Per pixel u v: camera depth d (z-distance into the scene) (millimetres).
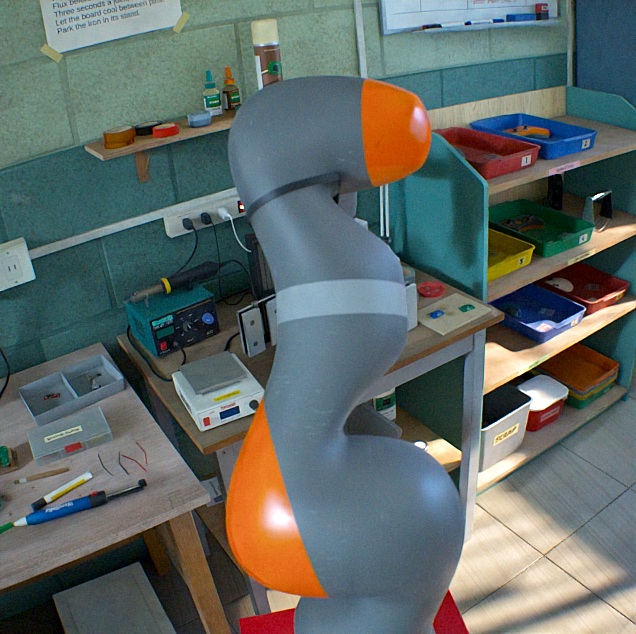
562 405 2116
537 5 1805
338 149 677
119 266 1473
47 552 923
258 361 1360
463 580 1681
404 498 600
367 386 659
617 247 2088
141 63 1323
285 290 671
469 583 1669
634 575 1594
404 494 603
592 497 1883
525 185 2092
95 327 1495
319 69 1558
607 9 1837
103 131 1336
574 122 1977
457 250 1608
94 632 1433
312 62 1540
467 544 1794
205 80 1416
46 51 1201
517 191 2081
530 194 2122
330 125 670
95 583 1578
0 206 1273
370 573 594
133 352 1436
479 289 1586
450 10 1682
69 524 977
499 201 2051
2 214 1281
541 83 1987
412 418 1861
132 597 1532
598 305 2002
